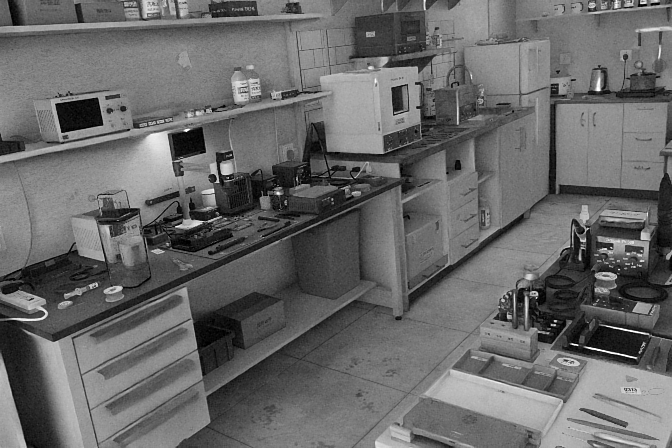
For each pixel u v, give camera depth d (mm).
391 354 2890
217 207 2613
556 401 1146
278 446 2306
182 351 2069
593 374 1238
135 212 1892
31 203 2219
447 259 3634
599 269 1707
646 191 4856
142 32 2511
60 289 1973
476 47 4656
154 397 1995
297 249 3150
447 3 4523
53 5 1988
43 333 1677
